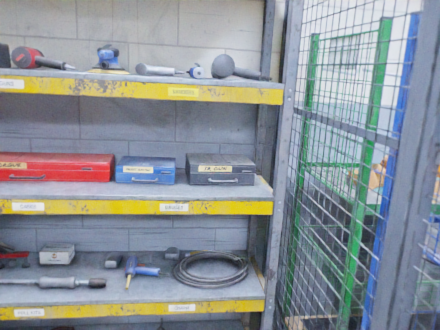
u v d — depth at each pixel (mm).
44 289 1459
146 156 1613
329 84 1749
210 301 1478
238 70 1381
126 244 1799
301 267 1954
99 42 1577
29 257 1689
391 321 837
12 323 1816
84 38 1566
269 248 1467
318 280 1986
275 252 1463
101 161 1468
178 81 1267
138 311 1447
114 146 1685
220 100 1301
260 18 1640
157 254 1782
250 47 1663
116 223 1769
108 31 1572
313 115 1352
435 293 2105
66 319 1848
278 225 1438
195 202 1375
